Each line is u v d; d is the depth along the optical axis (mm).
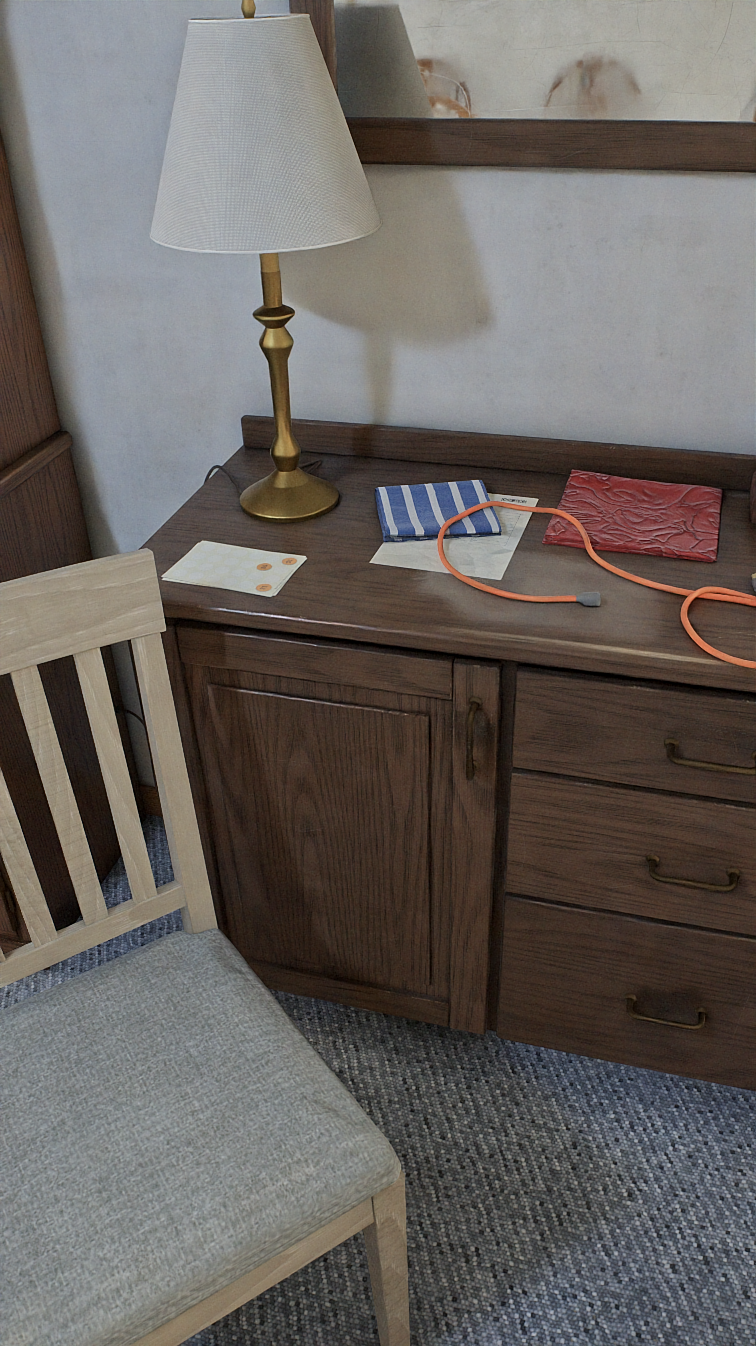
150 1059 1132
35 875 1214
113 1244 966
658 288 1379
